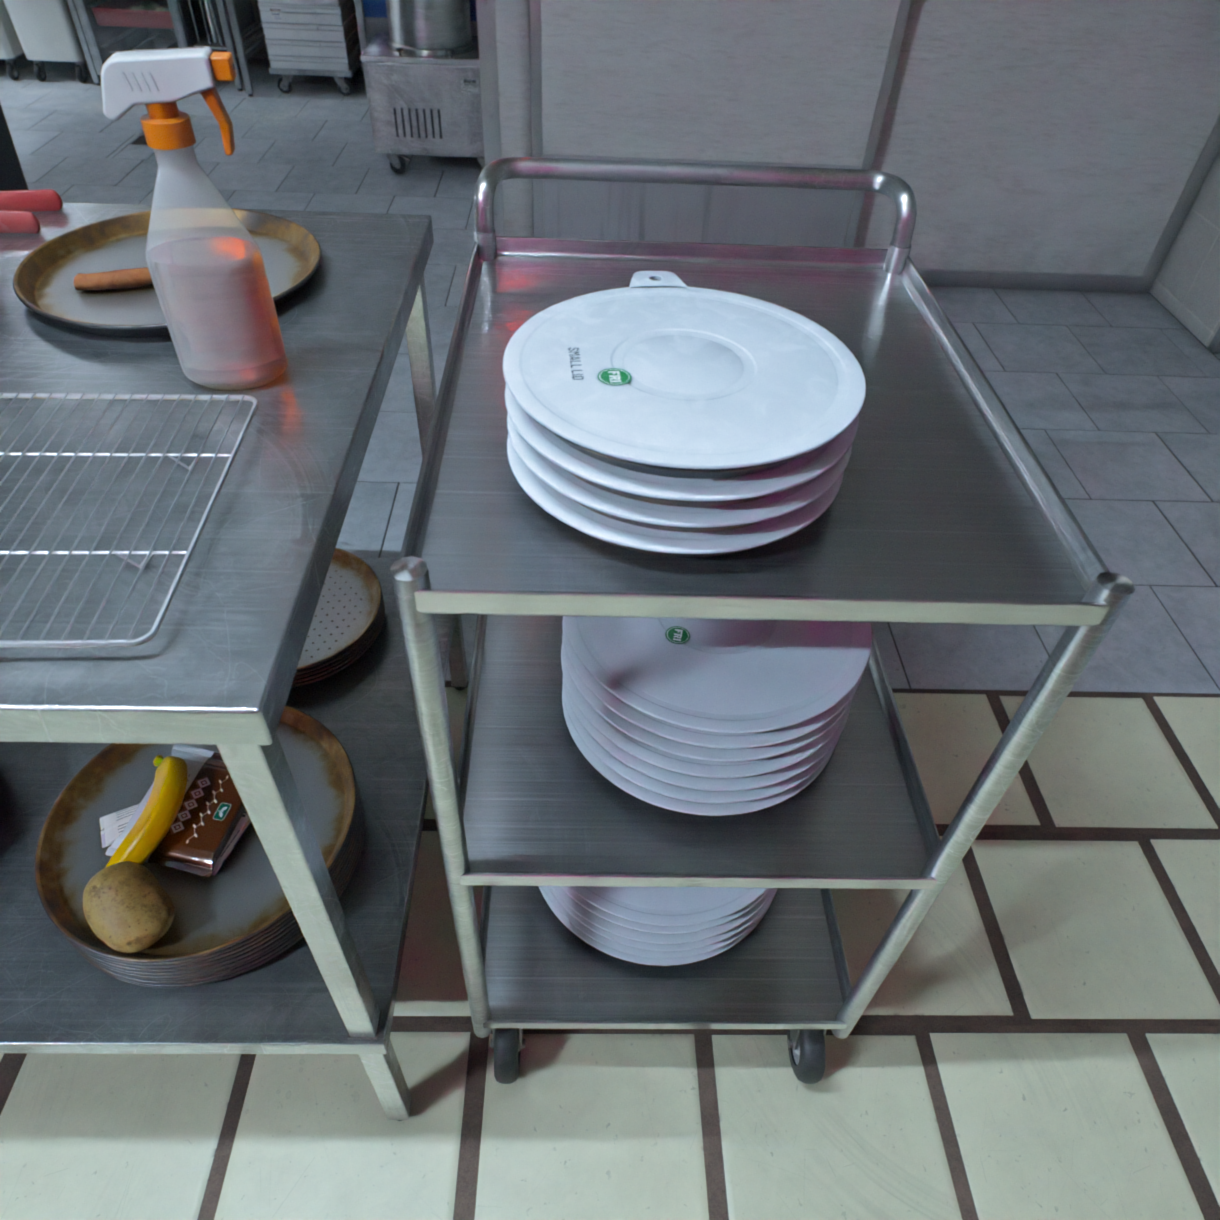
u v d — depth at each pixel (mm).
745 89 2629
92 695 538
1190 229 2982
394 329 903
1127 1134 1199
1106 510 2225
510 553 633
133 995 973
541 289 946
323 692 1293
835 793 945
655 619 894
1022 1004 1322
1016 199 2948
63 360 821
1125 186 2923
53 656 559
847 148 2748
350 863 1059
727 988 1165
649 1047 1256
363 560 1506
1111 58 2659
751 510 605
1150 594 2001
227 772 1064
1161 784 1622
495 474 701
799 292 965
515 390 615
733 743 813
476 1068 1228
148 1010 962
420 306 1157
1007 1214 1127
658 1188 1133
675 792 883
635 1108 1199
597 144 2731
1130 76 2694
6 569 615
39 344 841
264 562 631
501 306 914
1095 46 2636
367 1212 1102
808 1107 1208
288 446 735
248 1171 1129
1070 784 1614
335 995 869
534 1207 1113
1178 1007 1327
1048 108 2754
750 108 2665
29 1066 1207
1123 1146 1189
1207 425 2541
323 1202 1108
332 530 686
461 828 789
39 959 997
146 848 973
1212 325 2870
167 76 631
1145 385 2695
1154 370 2767
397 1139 1161
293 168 3773
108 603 595
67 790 1062
